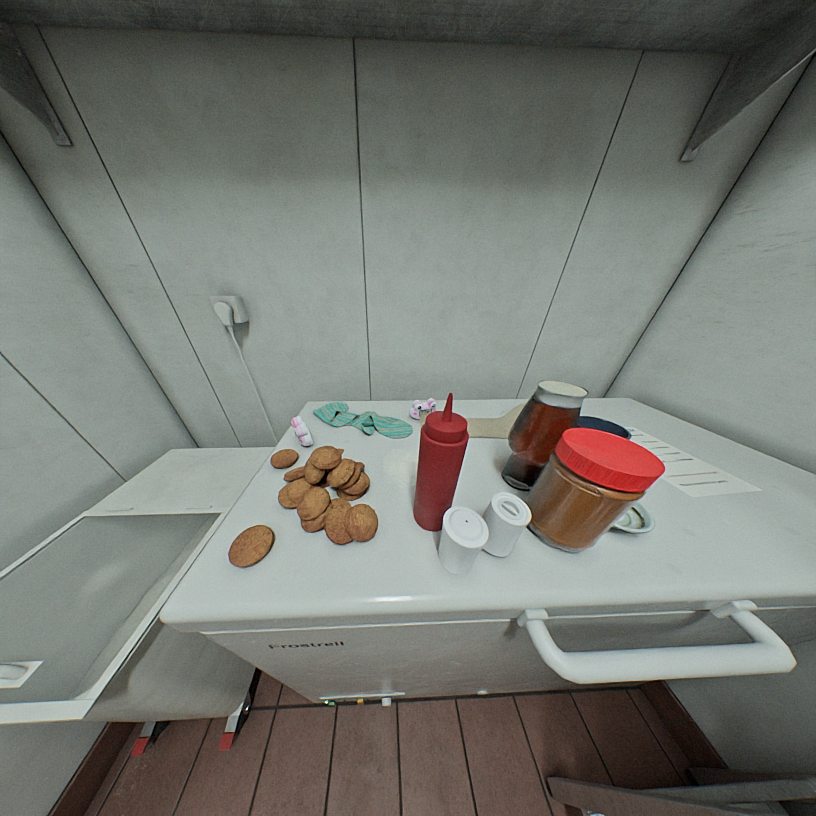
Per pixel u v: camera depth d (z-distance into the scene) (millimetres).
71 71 394
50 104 411
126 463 631
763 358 471
